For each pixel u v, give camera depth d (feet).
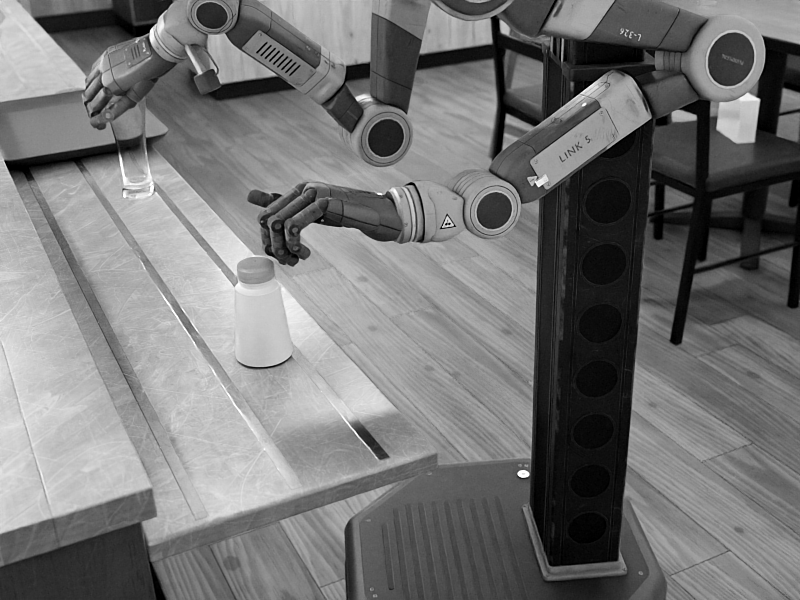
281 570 6.379
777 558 6.318
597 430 4.693
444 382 8.366
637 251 4.292
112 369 3.493
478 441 7.581
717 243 10.726
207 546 6.612
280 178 13.088
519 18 3.273
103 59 4.505
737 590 6.079
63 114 6.444
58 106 6.625
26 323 3.399
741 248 10.282
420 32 4.612
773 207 11.587
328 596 6.155
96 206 4.945
